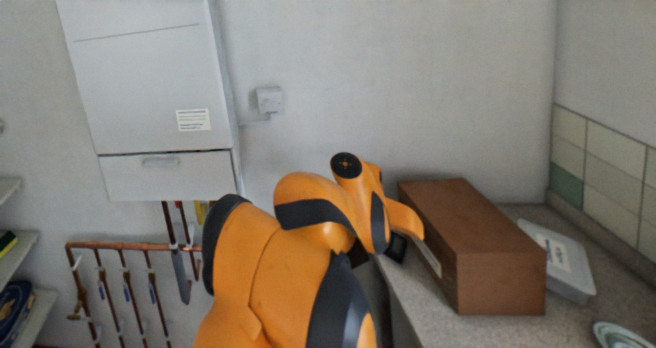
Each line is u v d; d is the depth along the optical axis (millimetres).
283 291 285
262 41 885
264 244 323
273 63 893
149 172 696
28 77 1068
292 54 877
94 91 677
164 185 695
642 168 612
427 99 833
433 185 770
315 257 308
